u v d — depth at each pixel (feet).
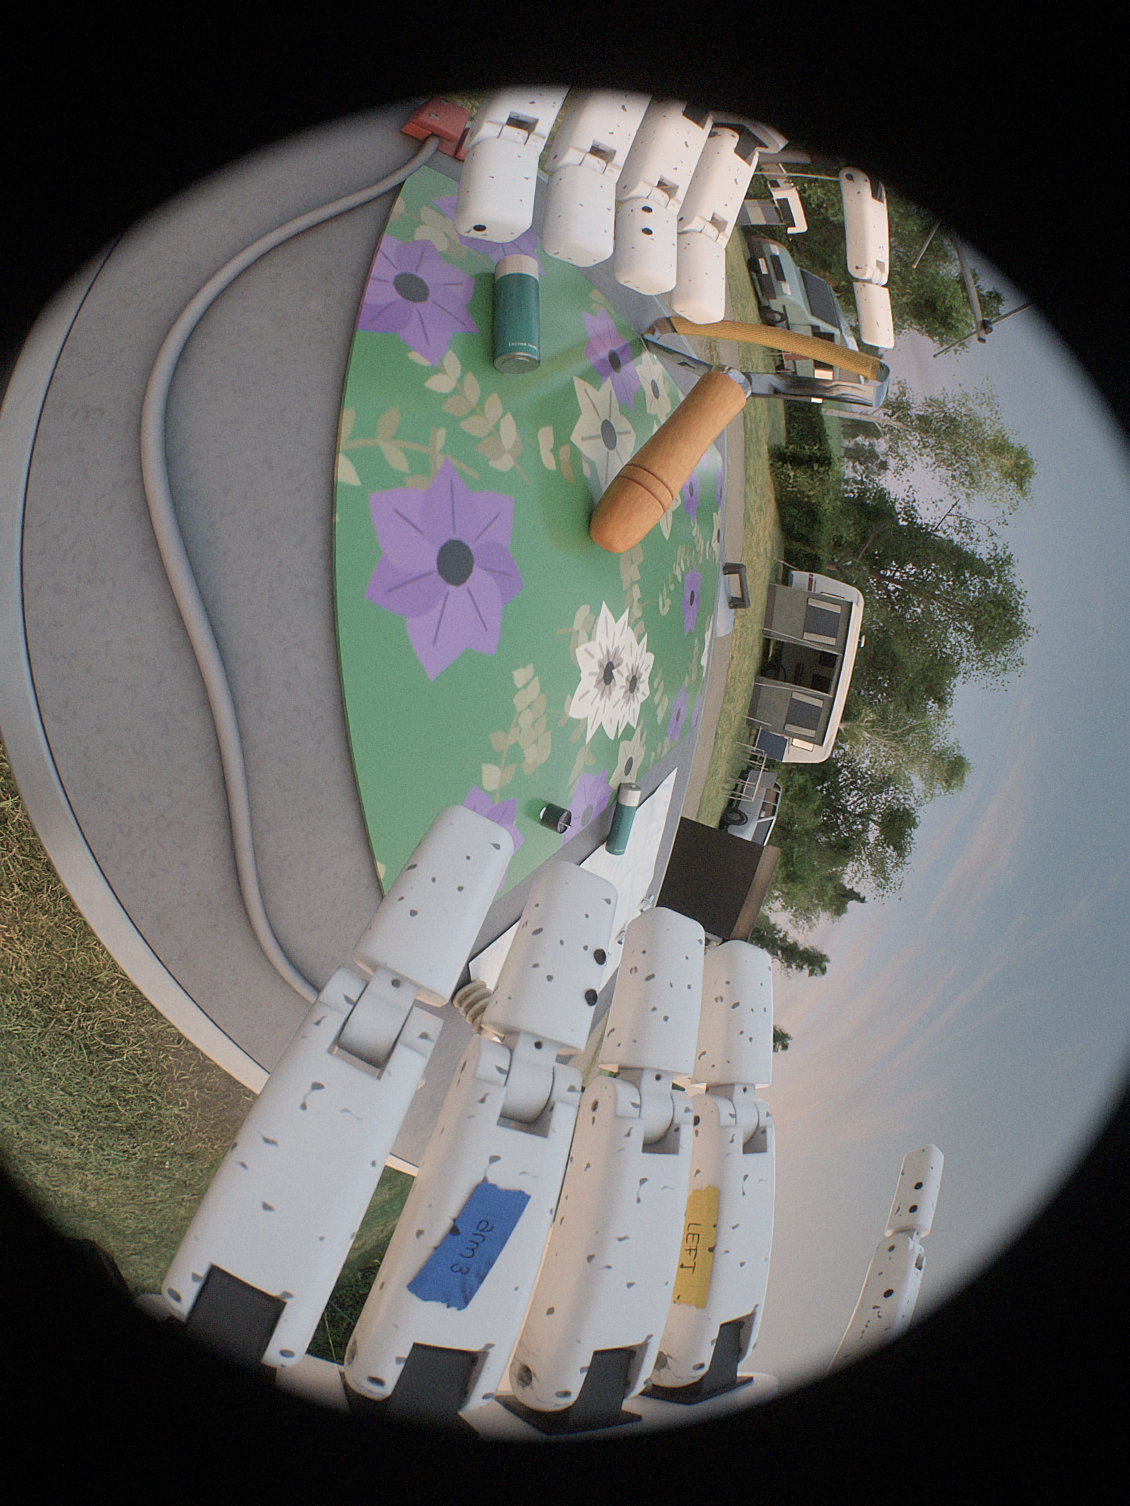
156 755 0.164
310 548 0.214
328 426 0.178
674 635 0.854
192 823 0.194
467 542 0.315
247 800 0.220
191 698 0.178
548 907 0.177
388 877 0.356
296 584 0.216
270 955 0.251
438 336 0.187
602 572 0.516
